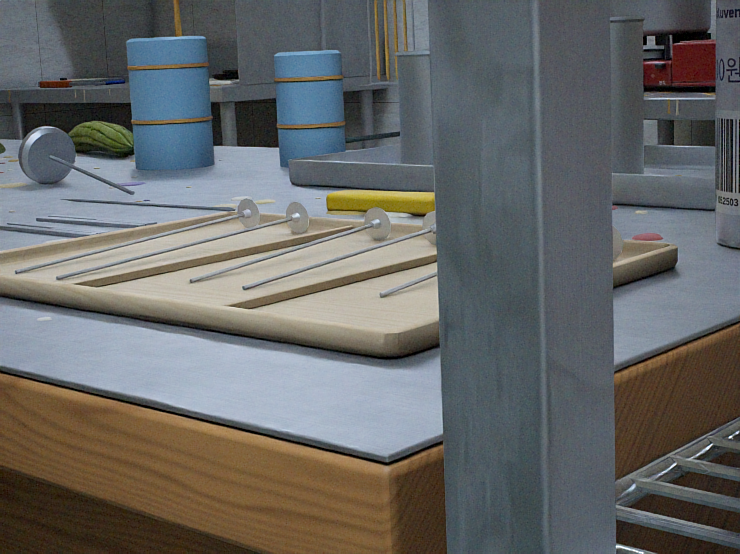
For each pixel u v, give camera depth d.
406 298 0.599
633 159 1.003
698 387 0.526
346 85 3.558
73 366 0.515
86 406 0.484
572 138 0.281
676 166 1.093
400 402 0.444
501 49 0.275
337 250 0.744
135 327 0.582
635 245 0.680
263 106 4.055
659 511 0.605
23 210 1.035
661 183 0.883
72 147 1.236
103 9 4.185
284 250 0.711
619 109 0.991
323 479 0.406
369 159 1.202
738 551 0.671
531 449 0.286
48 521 0.598
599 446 0.300
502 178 0.280
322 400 0.451
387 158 1.220
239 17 3.251
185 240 0.809
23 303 0.650
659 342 0.511
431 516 0.404
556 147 0.277
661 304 0.581
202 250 0.766
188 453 0.448
